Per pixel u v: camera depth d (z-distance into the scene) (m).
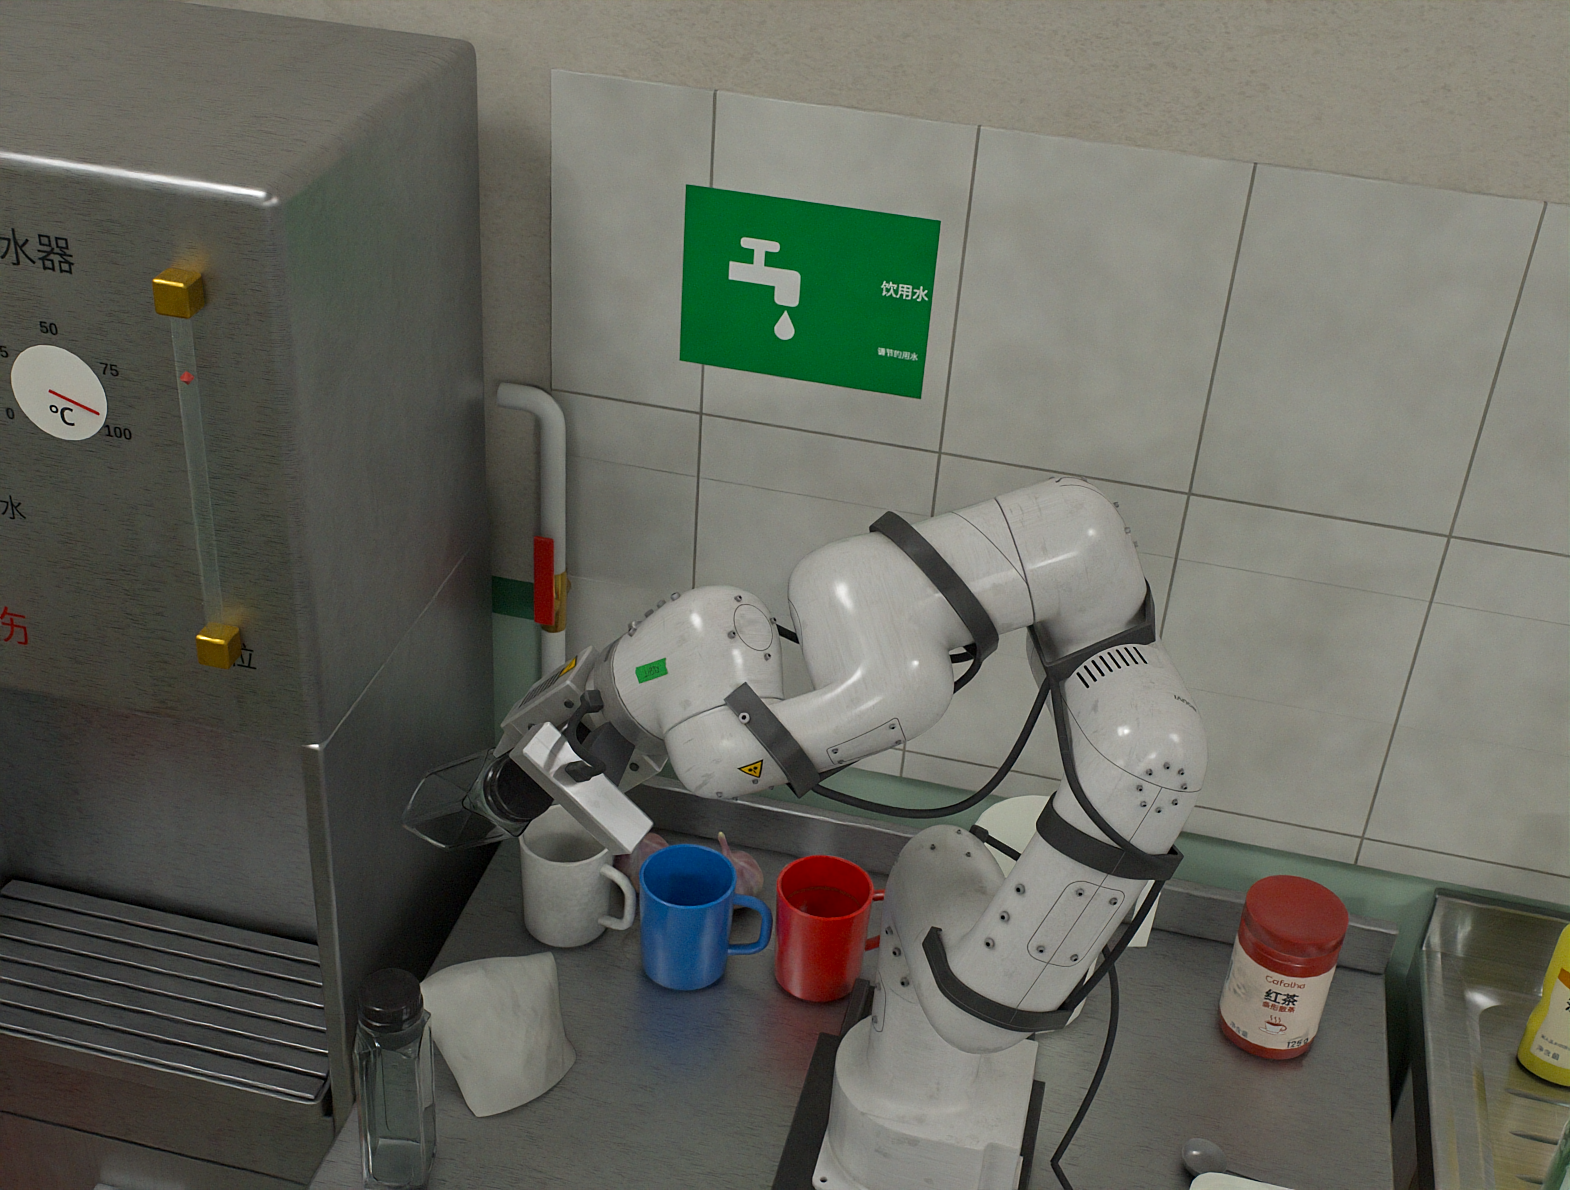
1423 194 1.354
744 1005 1.570
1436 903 1.650
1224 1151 1.470
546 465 1.603
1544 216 1.343
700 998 1.574
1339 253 1.390
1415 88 1.327
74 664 1.370
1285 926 1.499
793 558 1.633
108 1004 1.612
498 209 1.539
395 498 1.410
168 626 1.330
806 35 1.408
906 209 1.450
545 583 1.644
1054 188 1.415
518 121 1.496
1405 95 1.331
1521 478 1.445
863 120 1.422
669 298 1.535
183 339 1.205
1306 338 1.428
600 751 1.137
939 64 1.396
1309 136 1.360
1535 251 1.356
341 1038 1.509
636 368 1.574
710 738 1.097
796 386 1.548
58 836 1.702
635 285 1.536
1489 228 1.356
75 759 1.647
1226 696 1.603
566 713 1.192
